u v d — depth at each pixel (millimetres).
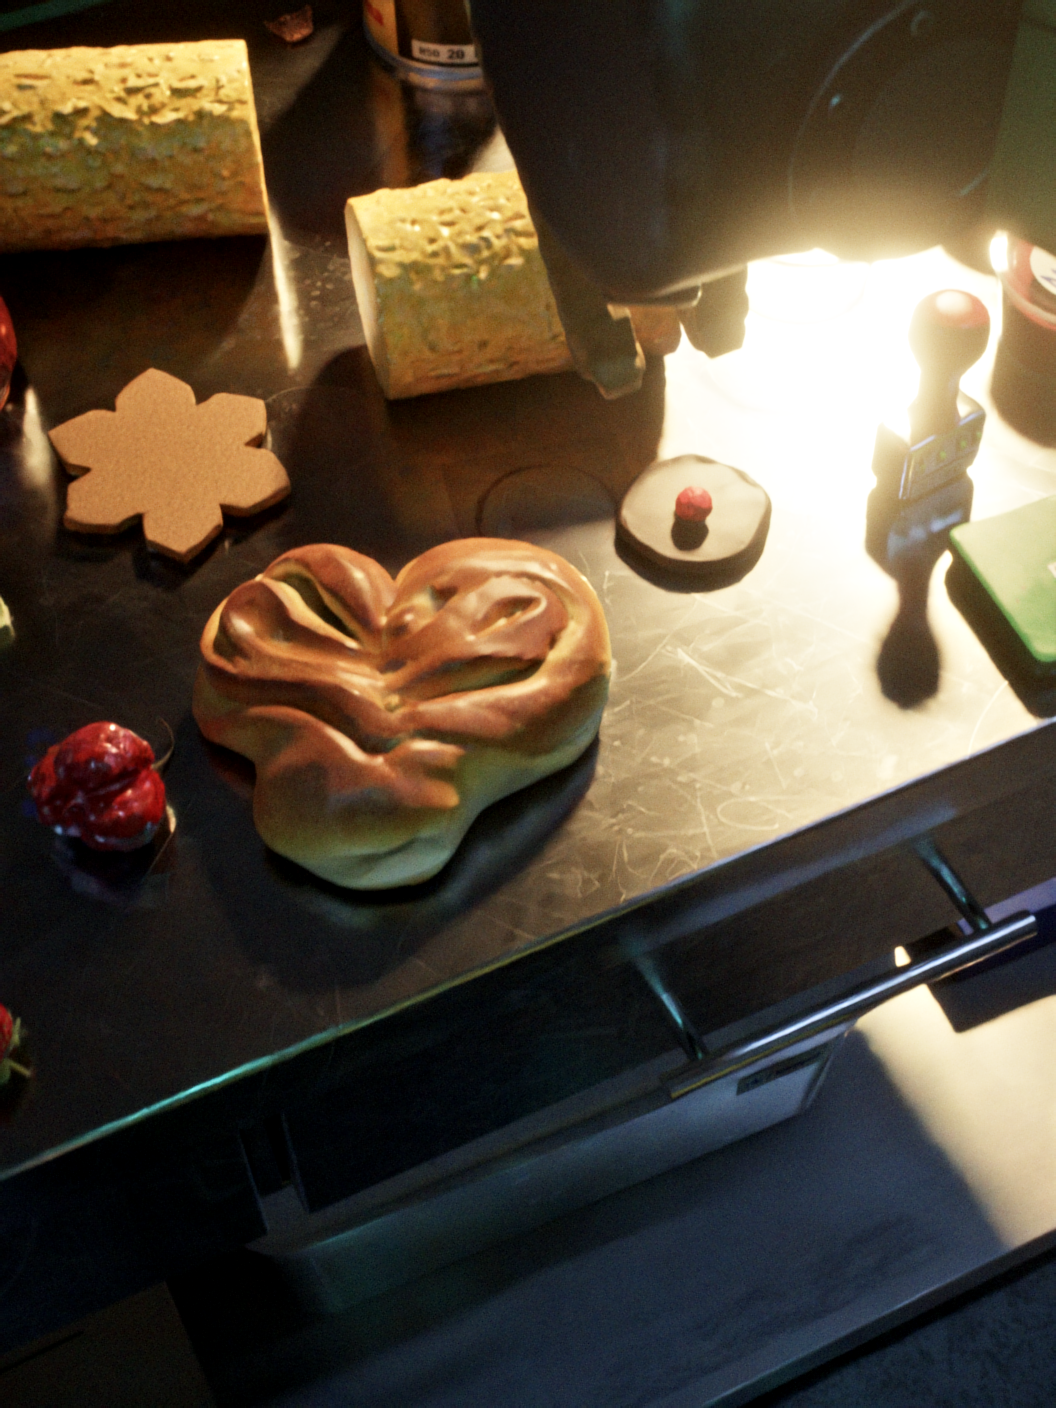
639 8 327
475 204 820
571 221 391
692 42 326
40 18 1158
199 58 881
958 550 797
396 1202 1127
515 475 843
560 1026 777
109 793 714
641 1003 794
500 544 764
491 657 725
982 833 820
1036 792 815
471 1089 783
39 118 867
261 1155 787
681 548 807
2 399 874
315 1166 771
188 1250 775
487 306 816
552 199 396
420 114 987
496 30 392
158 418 854
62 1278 746
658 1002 798
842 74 332
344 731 714
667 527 813
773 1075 1263
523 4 374
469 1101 790
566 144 379
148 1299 1074
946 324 762
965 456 826
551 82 375
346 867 710
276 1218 1118
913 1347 1433
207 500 825
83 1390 1116
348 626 745
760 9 328
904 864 809
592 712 747
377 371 873
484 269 813
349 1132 763
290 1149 753
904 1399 1412
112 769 709
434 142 974
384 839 704
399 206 822
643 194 352
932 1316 1446
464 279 812
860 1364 1427
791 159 342
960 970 1398
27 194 876
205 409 856
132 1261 761
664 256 356
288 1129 740
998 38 341
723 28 327
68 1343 1066
